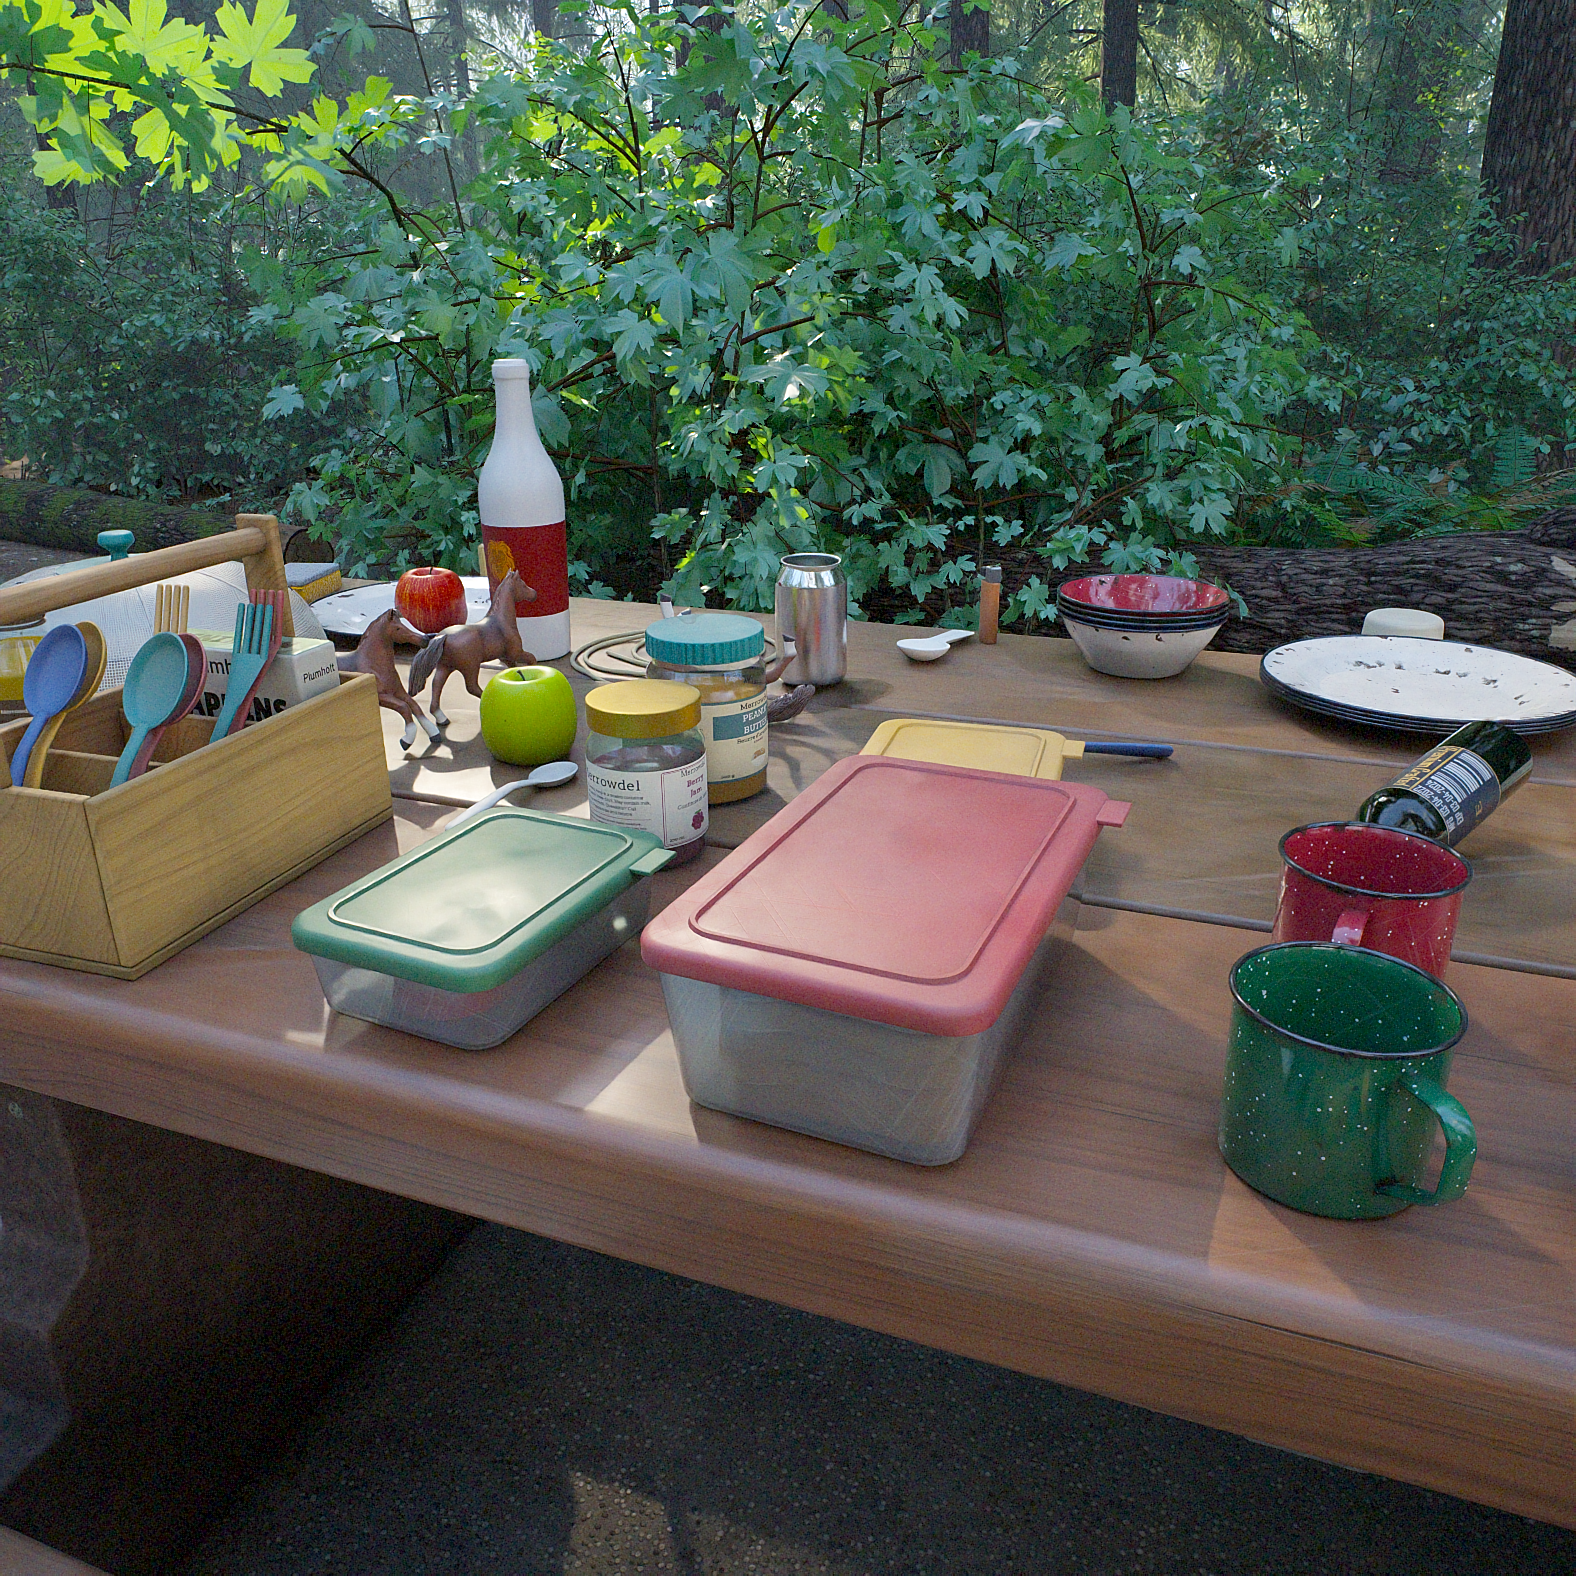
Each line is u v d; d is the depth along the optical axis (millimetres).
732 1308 1545
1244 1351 473
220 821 735
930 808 671
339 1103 613
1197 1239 493
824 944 534
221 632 859
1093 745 968
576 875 681
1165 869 803
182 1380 1218
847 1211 523
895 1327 532
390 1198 1494
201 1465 1256
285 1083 624
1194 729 1051
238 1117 646
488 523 1214
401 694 1022
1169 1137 552
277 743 774
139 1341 1162
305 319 4427
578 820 750
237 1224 1261
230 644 829
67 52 3554
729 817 889
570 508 4479
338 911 644
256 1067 629
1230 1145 528
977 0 3288
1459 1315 456
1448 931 608
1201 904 757
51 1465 1087
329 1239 1398
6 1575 700
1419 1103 483
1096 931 727
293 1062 623
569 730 987
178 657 734
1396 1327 455
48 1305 1080
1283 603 4039
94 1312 1110
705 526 3931
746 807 905
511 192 5122
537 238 5311
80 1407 1108
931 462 4290
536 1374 1455
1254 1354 472
